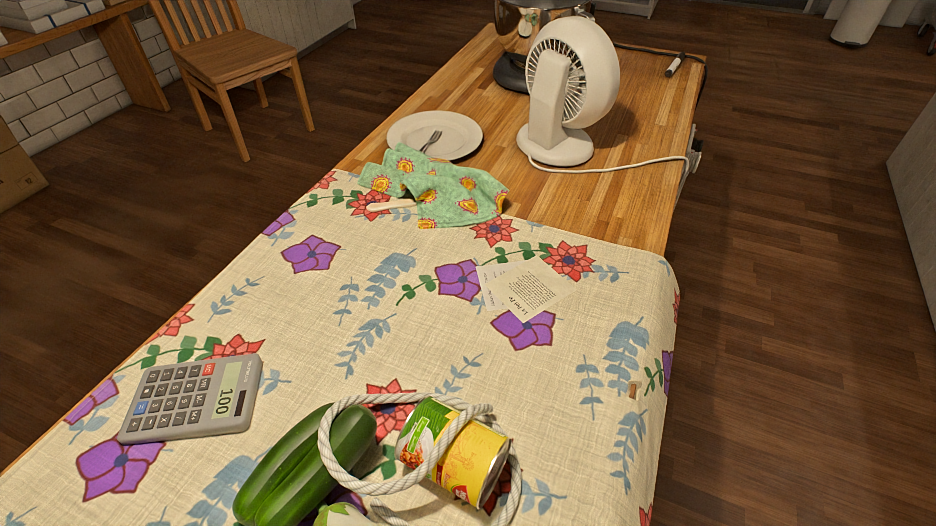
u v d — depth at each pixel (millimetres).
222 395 604
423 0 4399
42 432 1557
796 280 2015
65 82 2688
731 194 2418
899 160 2467
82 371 1711
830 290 1977
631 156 1010
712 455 1505
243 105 3042
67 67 2676
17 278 2019
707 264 2079
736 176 2523
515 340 685
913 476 1465
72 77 2710
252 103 3060
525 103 1168
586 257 801
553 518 522
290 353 669
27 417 1593
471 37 3808
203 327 700
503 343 681
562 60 867
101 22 2680
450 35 3835
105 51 2827
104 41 2772
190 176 2518
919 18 3938
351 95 3138
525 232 843
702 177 2517
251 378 619
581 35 852
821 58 3525
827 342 1800
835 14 4022
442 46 3686
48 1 2306
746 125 2879
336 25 3694
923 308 1914
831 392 1657
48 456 571
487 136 1064
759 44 3705
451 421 521
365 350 673
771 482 1450
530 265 786
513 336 689
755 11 4193
